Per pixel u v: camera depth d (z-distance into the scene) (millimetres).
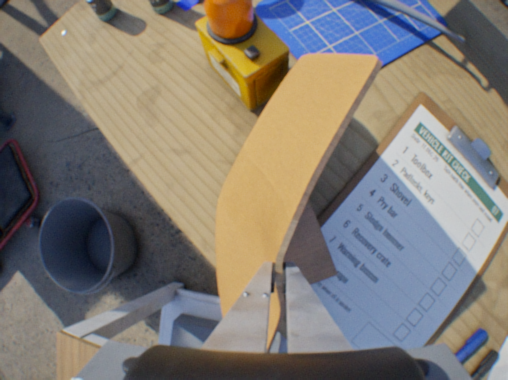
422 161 367
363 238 357
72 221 1058
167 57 409
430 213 357
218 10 261
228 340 104
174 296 993
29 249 1191
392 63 394
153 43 415
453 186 360
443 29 352
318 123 180
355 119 383
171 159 386
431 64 392
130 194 1205
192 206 376
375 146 377
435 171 364
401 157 369
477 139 351
